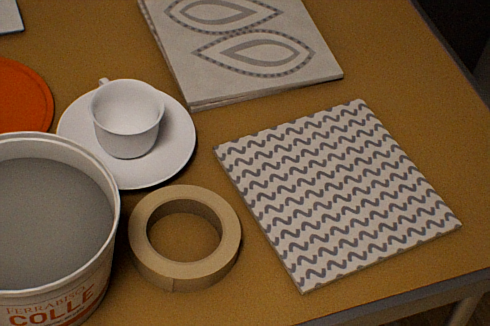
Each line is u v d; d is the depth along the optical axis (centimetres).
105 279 73.5
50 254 70.0
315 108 95.7
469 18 159.4
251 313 77.5
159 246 81.1
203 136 91.0
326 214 84.9
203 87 93.6
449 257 84.1
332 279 80.0
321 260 81.2
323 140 91.5
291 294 79.3
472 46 167.0
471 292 84.3
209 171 87.9
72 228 71.9
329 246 82.4
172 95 94.5
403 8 109.3
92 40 98.9
